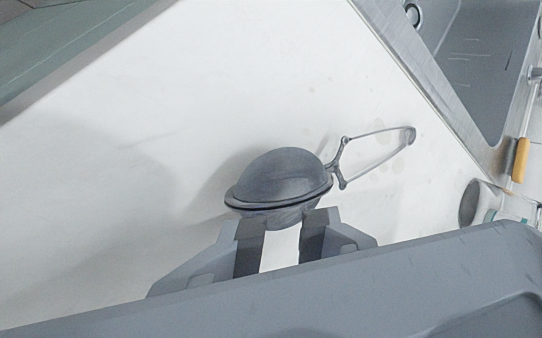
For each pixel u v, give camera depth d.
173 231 0.142
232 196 0.146
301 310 0.076
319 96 0.209
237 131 0.164
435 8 0.765
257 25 0.170
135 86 0.128
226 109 0.159
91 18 0.285
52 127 0.109
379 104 0.263
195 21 0.145
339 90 0.224
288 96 0.189
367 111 0.251
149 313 0.068
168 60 0.137
